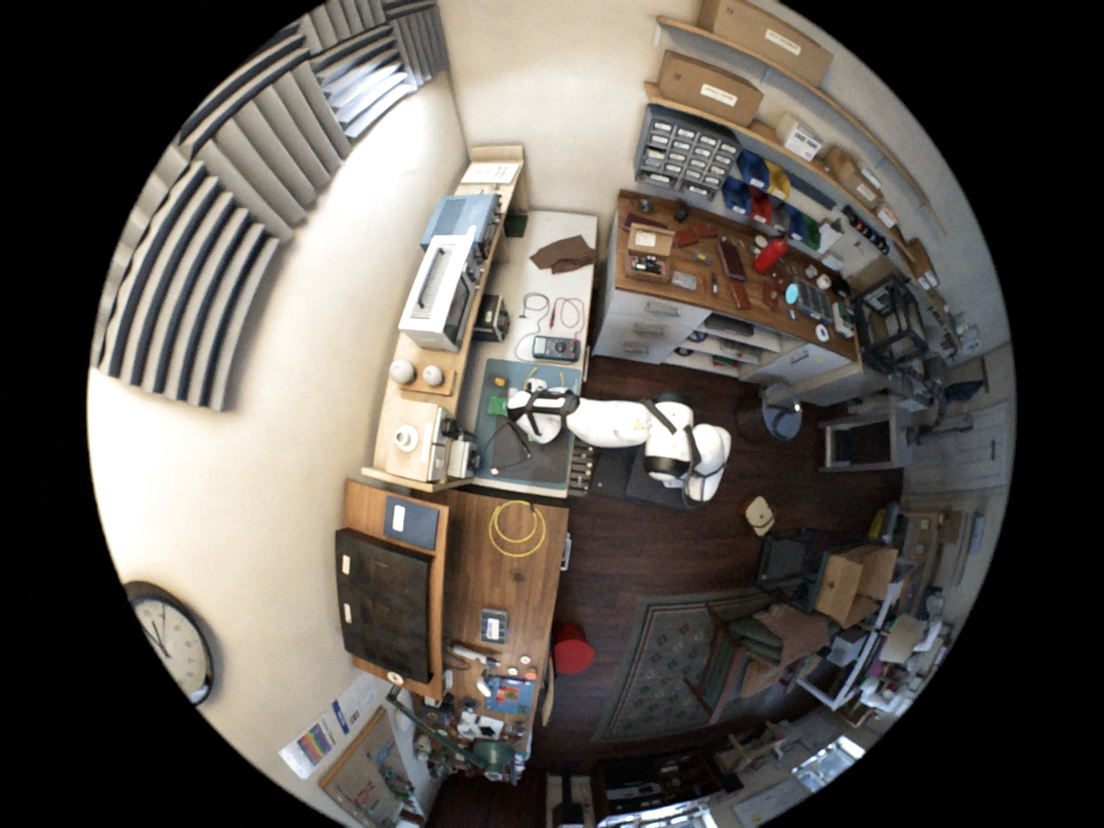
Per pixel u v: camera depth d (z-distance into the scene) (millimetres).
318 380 556
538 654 1010
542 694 1573
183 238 103
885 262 789
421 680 531
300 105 168
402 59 300
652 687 1564
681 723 1449
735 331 1348
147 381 99
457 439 912
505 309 1189
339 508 660
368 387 779
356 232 558
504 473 1142
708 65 363
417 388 803
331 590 575
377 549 599
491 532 1108
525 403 848
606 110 731
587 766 1350
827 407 1941
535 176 1147
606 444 724
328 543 596
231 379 299
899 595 768
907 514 1341
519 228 1325
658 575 1753
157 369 116
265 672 221
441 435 753
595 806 781
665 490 1221
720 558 1760
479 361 1221
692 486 864
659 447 658
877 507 1754
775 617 1149
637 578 1751
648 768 1144
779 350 1376
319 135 264
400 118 493
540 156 1020
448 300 703
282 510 439
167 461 149
